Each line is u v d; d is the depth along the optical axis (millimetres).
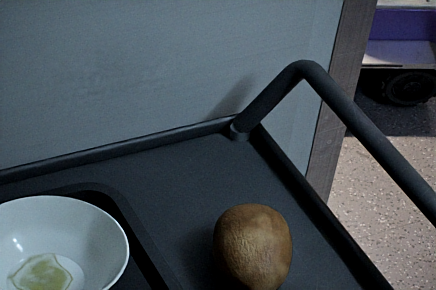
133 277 1160
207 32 1264
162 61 1269
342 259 1202
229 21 1266
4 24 1134
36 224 1161
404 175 1145
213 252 1156
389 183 2438
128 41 1224
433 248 2305
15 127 1251
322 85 1245
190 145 1318
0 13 1121
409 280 2236
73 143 1311
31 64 1190
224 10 1249
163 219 1227
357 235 2317
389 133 2560
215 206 1247
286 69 1286
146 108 1318
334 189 2413
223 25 1267
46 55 1189
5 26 1137
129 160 1292
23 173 1248
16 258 1152
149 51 1249
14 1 1117
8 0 1113
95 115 1291
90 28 1186
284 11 1291
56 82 1225
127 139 1292
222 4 1241
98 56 1222
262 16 1282
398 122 2590
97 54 1219
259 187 1274
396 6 2475
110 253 1133
